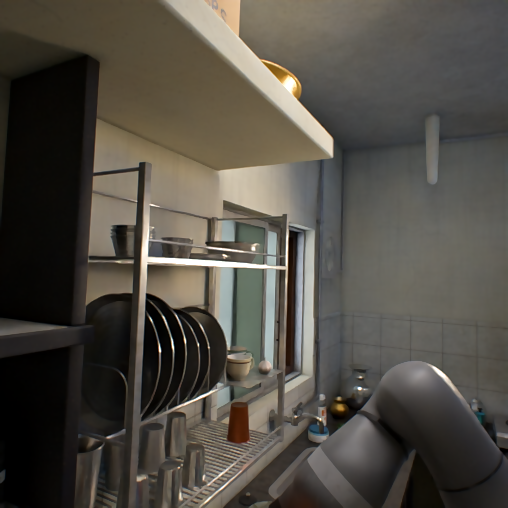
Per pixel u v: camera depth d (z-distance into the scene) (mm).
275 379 2231
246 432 1243
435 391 646
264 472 1823
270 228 2179
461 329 2666
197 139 1165
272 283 2218
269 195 1943
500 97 2137
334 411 2534
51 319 709
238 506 1552
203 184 1451
